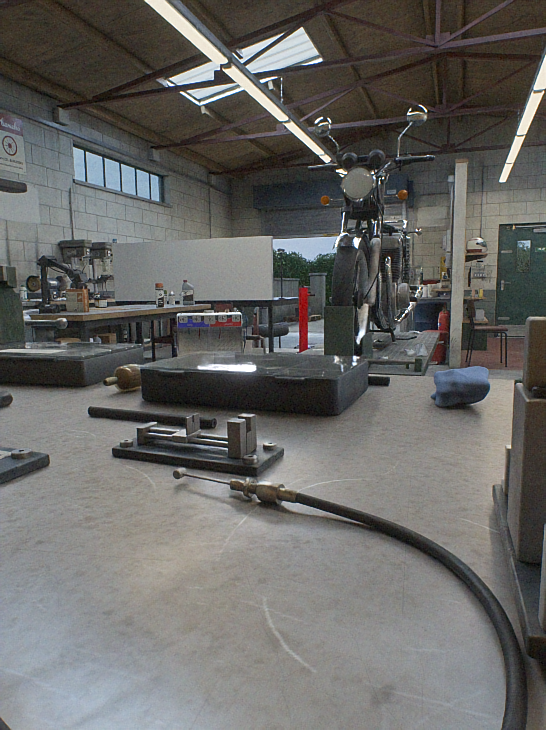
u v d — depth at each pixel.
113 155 7.574
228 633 0.175
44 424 0.453
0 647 0.170
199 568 0.217
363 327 2.924
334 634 0.174
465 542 0.235
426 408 0.491
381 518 0.248
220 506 0.278
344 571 0.213
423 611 0.186
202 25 3.769
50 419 0.470
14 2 4.002
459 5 5.640
